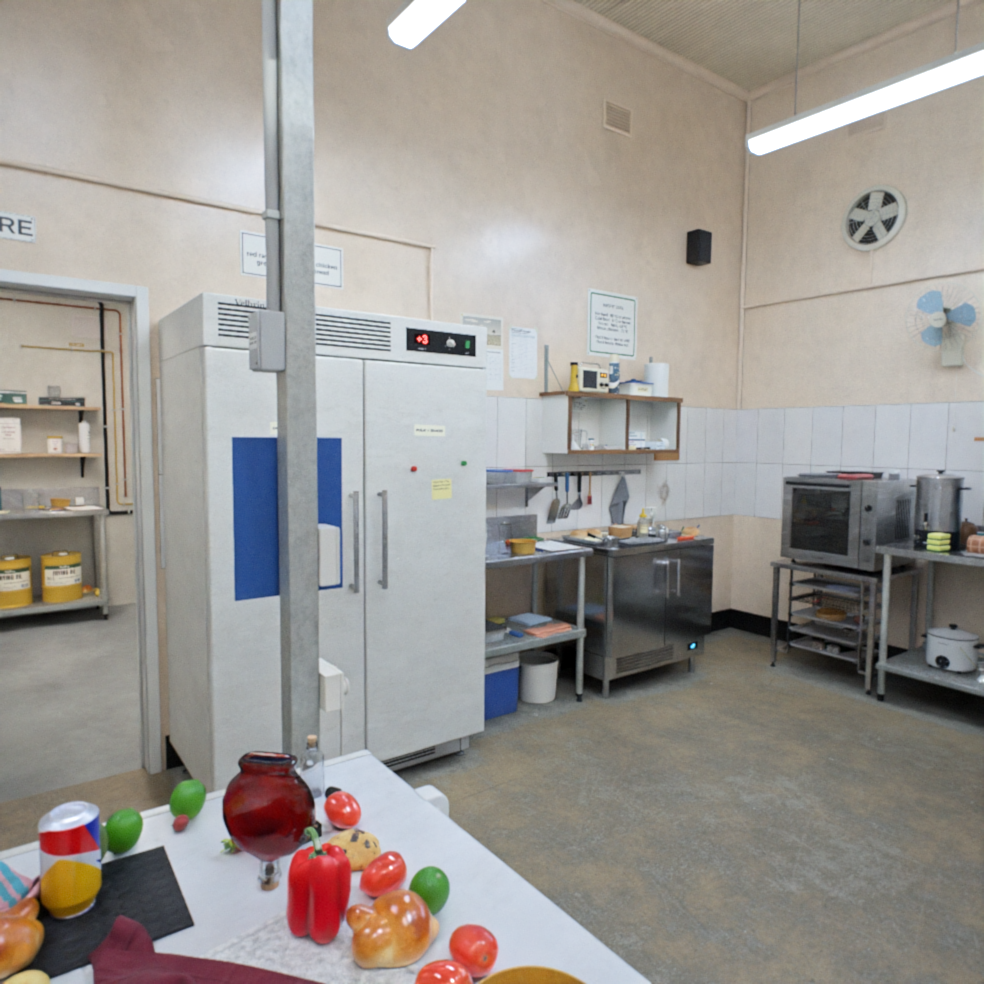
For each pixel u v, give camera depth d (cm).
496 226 398.5
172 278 300.1
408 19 265.9
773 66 486.6
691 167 494.5
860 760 326.4
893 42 443.9
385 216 357.2
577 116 428.9
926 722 371.4
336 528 139.0
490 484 386.9
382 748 290.9
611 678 398.5
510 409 412.3
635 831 265.5
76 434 587.8
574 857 248.6
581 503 448.9
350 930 85.3
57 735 346.1
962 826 270.9
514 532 418.2
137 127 288.5
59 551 562.5
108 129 282.4
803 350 499.9
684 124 487.2
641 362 477.2
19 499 565.8
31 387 567.0
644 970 195.9
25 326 561.9
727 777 308.8
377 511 282.3
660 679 434.8
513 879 96.2
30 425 568.3
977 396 414.0
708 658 477.6
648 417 484.0
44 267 272.7
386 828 108.5
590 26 430.3
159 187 294.8
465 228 386.2
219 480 244.9
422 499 294.4
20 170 266.2
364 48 344.6
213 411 242.2
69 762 317.6
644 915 218.6
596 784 301.5
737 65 484.9
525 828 266.9
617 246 456.4
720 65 485.0
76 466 589.3
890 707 392.0
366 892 90.9
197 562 257.6
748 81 506.6
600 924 214.4
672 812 279.3
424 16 261.2
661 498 497.8
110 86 281.9
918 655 416.1
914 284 439.4
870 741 347.2
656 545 406.5
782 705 393.6
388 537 286.0
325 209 338.2
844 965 198.4
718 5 418.4
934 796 293.7
